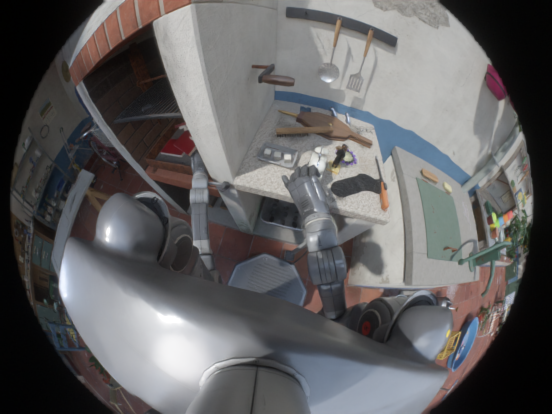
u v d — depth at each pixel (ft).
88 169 5.324
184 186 2.492
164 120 2.508
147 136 2.234
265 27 1.146
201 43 0.569
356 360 0.192
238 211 2.846
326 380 0.172
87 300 0.187
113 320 0.189
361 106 2.320
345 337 0.276
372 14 0.763
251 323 0.246
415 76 1.308
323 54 1.712
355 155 2.078
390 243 2.449
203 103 0.979
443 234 1.792
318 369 0.188
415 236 1.827
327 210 1.030
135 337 0.185
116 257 0.342
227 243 4.115
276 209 4.348
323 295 0.936
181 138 2.522
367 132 2.402
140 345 0.178
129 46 0.867
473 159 1.618
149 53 1.332
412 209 2.033
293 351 0.211
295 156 1.944
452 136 1.694
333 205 1.746
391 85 1.703
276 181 1.867
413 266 1.632
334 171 1.906
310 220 1.017
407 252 1.861
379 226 3.000
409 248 1.841
